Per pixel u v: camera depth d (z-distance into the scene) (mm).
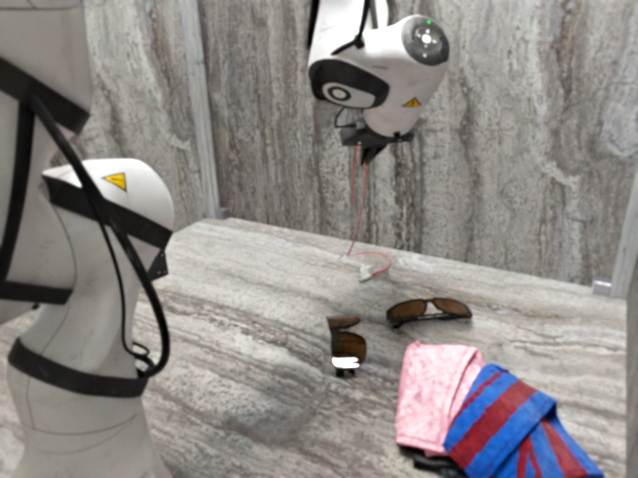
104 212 351
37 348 462
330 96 690
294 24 1113
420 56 620
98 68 1040
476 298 988
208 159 1337
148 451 539
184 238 1285
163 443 669
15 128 349
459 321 916
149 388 769
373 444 660
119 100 1097
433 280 1057
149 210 476
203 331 904
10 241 357
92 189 347
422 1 973
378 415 707
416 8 983
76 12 357
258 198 1339
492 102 979
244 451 654
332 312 953
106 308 463
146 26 1126
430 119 1048
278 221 1335
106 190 448
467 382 688
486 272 1085
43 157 368
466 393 667
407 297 997
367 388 758
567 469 598
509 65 942
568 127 933
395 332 889
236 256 1182
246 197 1357
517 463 591
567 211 987
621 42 850
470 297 992
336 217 1245
